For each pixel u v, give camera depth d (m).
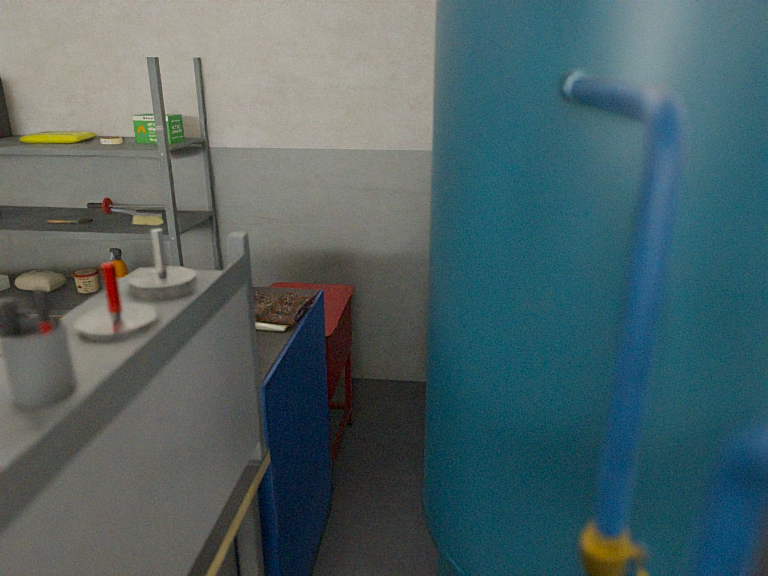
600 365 1.064
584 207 0.990
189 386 1.091
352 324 3.568
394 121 3.146
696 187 0.937
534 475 1.191
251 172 3.325
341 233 3.385
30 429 0.775
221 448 1.257
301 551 2.074
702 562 0.371
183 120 3.270
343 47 3.052
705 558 0.369
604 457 0.609
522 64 0.983
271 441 1.668
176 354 1.035
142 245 3.548
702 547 0.370
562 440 1.138
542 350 1.102
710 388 1.062
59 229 3.045
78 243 3.591
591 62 0.920
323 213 3.358
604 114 0.933
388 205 3.301
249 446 1.435
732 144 0.914
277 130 3.231
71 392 0.856
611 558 0.625
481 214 1.121
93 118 3.322
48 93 3.303
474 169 1.113
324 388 2.345
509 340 1.139
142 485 0.936
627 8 0.878
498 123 1.043
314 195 3.329
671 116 0.500
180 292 1.213
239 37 3.092
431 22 2.967
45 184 3.487
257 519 1.605
